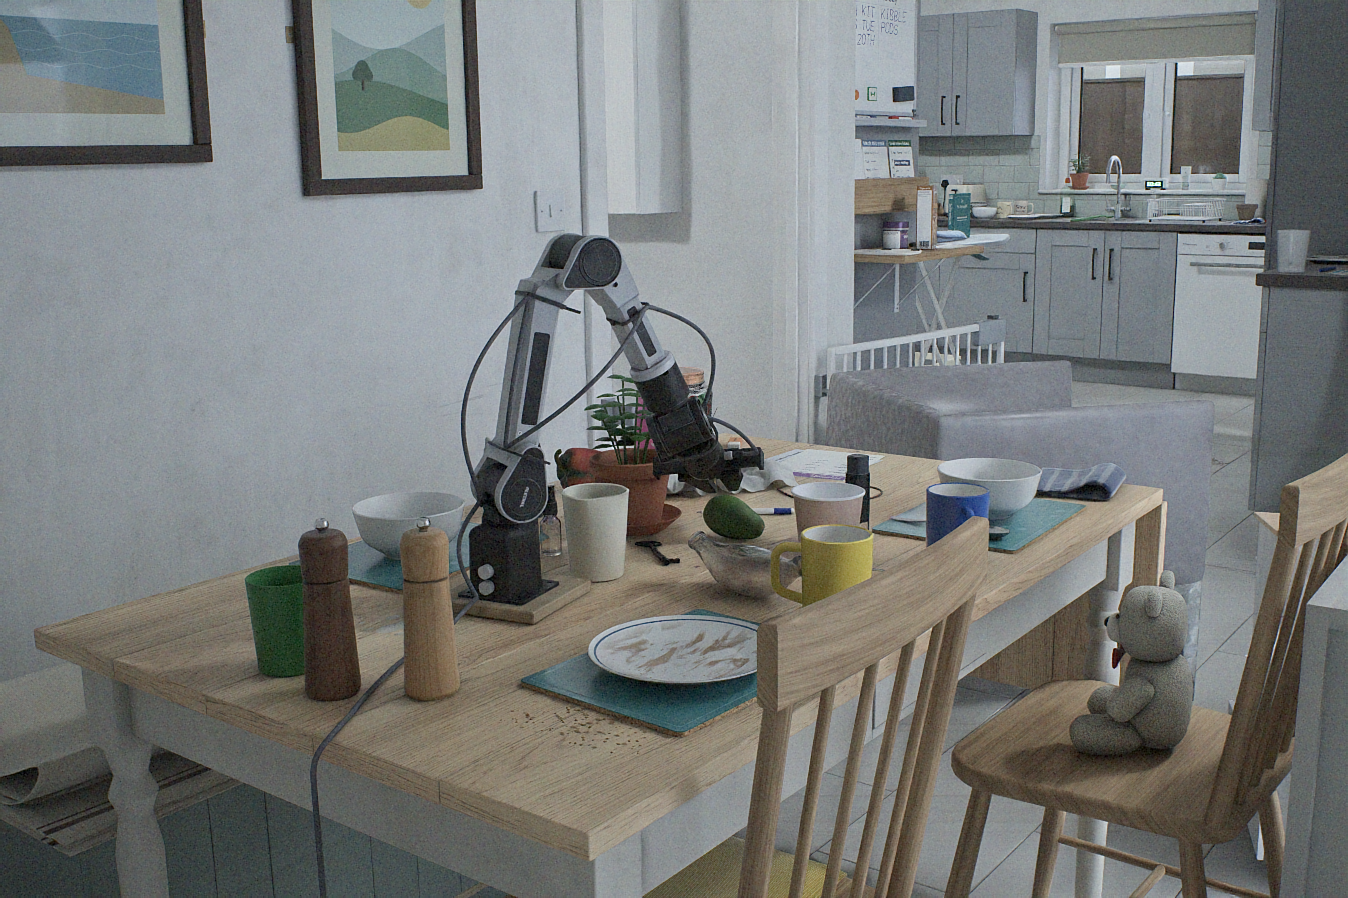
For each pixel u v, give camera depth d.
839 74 3.739
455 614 1.619
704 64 3.983
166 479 2.222
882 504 2.102
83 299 2.072
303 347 2.412
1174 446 3.081
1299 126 4.758
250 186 2.287
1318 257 4.622
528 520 1.608
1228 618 3.822
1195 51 7.755
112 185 2.088
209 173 2.222
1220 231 7.194
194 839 1.858
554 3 2.820
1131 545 2.165
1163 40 7.851
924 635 1.530
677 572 1.772
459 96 2.626
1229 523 4.811
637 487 1.930
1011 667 2.390
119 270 2.114
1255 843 2.388
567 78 2.877
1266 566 2.488
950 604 1.348
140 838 1.637
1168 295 7.437
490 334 2.780
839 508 1.803
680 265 4.159
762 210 3.950
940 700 1.459
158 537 2.222
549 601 1.613
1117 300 7.612
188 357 2.230
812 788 1.229
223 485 2.311
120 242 2.110
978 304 8.129
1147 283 7.505
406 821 1.315
